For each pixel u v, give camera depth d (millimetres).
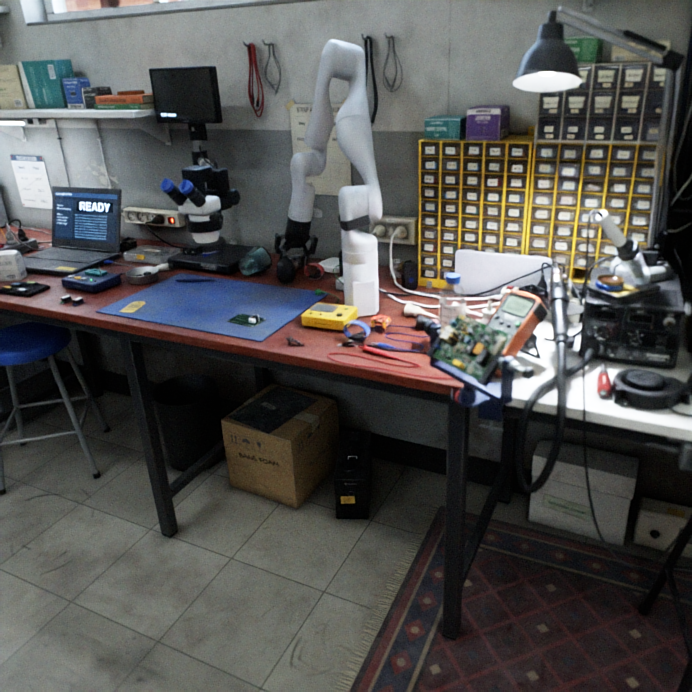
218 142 2135
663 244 1407
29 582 1869
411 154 1851
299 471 2092
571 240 1705
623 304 1285
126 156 2342
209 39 1997
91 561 1939
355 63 1630
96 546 1999
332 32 1812
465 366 1143
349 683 1523
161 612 1747
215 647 1636
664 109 1297
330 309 1592
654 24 1467
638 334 1298
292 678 1545
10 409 2511
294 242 1955
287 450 2034
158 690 1529
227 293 1835
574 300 1578
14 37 2356
